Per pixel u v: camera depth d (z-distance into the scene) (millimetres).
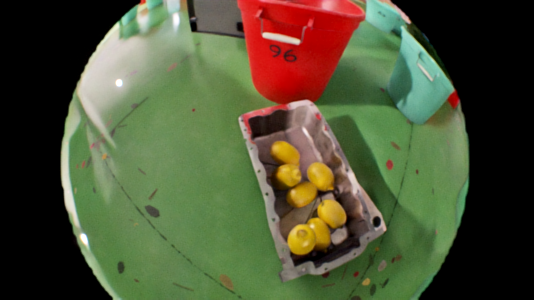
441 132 695
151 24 1086
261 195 542
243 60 769
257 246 486
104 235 446
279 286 442
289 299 425
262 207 529
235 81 712
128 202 509
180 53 806
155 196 525
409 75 536
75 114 685
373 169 585
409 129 669
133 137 604
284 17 332
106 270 382
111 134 605
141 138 603
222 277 445
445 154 637
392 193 553
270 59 488
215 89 693
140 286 397
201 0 669
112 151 578
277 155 528
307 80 538
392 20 947
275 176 499
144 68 773
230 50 803
